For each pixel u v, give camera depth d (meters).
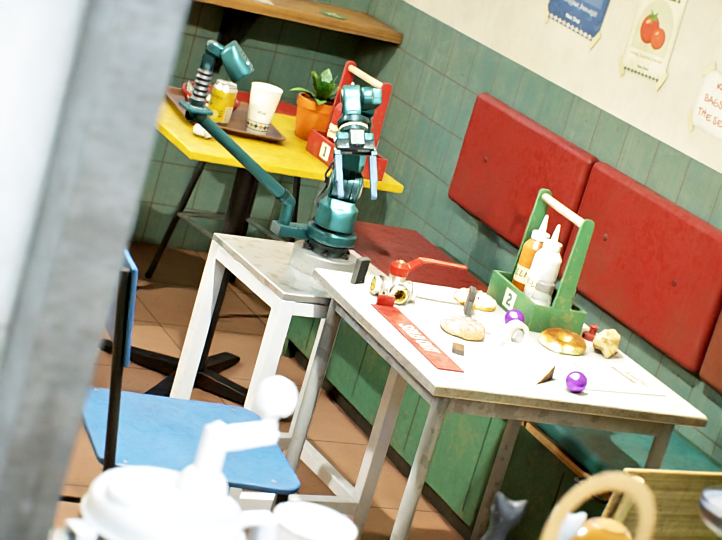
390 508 4.814
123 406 3.720
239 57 3.822
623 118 5.092
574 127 5.295
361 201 6.382
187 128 4.923
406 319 3.776
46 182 1.372
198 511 1.803
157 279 6.137
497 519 2.069
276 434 1.874
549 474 4.370
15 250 1.390
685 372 4.715
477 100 5.678
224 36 6.313
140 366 5.306
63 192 1.336
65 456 1.392
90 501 1.788
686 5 4.912
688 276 4.665
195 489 1.810
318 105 5.147
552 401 3.562
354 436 5.244
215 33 6.323
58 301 1.345
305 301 3.964
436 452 4.832
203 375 5.243
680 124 4.866
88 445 4.664
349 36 6.530
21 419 1.367
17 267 1.395
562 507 1.519
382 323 3.718
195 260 6.469
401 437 5.002
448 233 5.837
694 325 4.619
